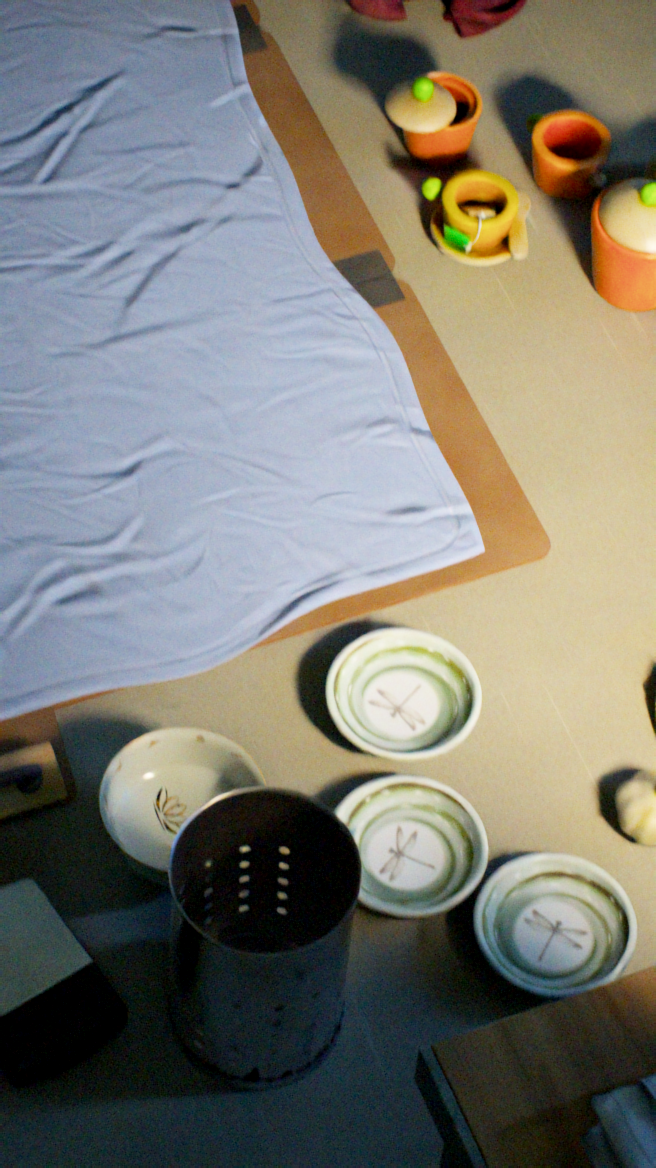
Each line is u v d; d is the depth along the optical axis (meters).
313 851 1.643
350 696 1.828
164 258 2.027
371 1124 1.675
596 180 2.062
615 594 1.895
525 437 1.965
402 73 2.152
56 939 1.706
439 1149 1.669
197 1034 1.655
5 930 1.708
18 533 1.888
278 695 1.838
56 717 1.821
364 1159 1.663
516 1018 1.405
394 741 1.812
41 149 2.079
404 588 1.879
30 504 1.902
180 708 1.829
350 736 1.796
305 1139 1.668
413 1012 1.717
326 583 1.876
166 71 2.128
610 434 1.969
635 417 1.979
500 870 1.747
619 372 2.001
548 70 2.161
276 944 1.737
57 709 1.819
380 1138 1.671
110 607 1.859
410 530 1.904
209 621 1.856
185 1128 1.668
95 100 2.109
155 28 2.153
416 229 2.066
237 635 1.850
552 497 1.937
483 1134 1.370
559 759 1.821
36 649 1.838
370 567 1.885
